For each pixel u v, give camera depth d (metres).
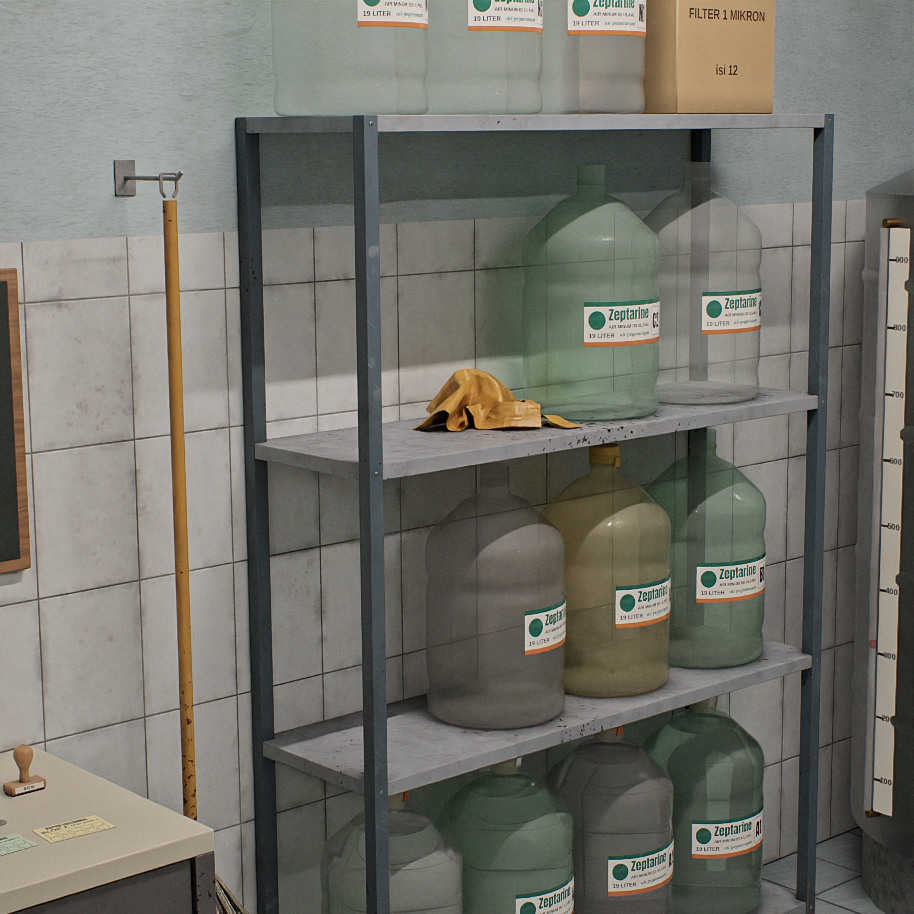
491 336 3.850
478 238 3.794
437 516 3.811
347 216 3.569
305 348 3.541
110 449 3.287
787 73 4.364
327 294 3.560
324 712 3.677
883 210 4.143
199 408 3.400
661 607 3.814
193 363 3.380
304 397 3.553
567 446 3.518
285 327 3.505
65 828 2.859
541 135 3.875
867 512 4.298
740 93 3.796
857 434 4.707
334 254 3.559
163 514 3.376
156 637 3.398
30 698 3.242
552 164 3.905
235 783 3.555
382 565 3.251
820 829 4.804
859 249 4.622
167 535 3.387
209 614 3.469
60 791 3.023
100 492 3.285
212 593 3.467
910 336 4.069
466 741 3.536
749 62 3.804
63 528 3.244
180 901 2.837
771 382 4.460
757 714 4.576
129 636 3.360
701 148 4.155
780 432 4.505
